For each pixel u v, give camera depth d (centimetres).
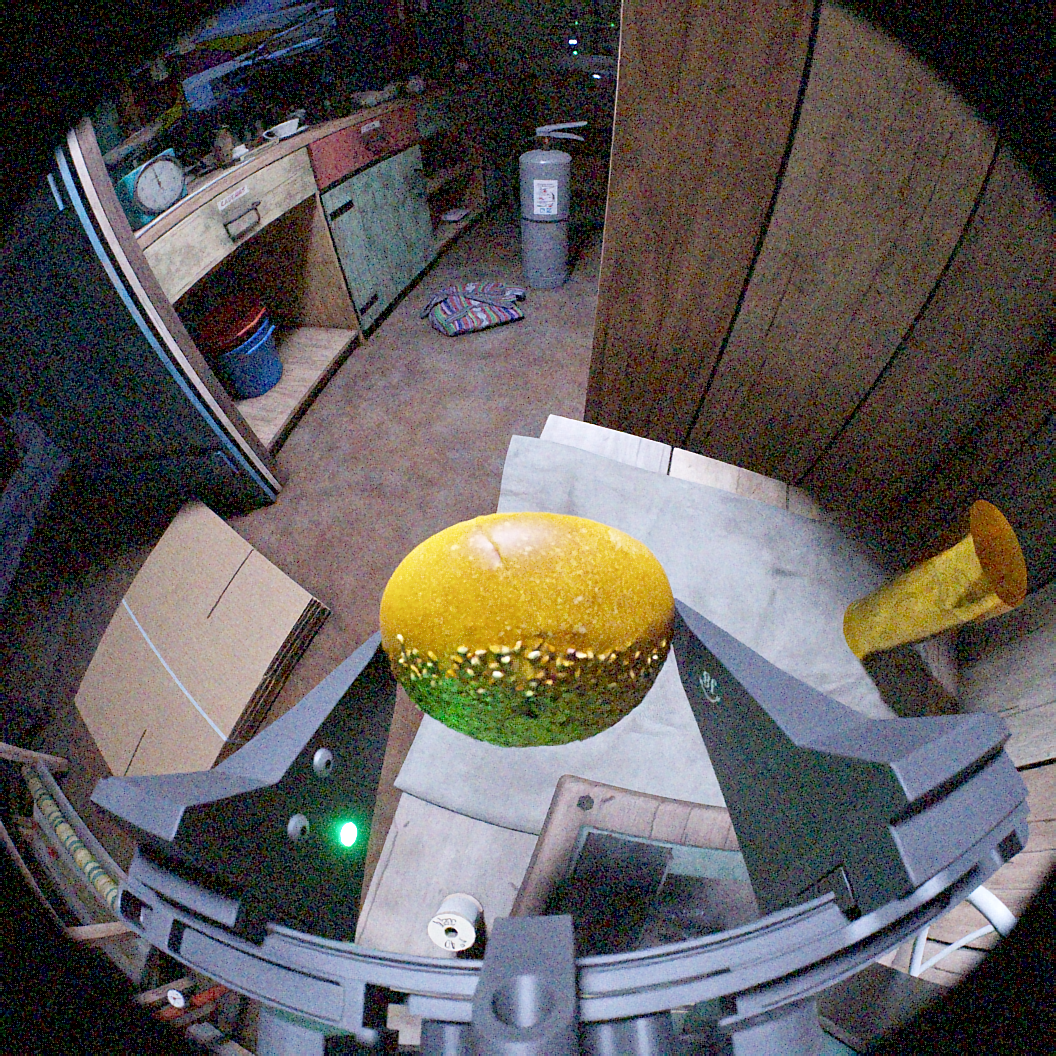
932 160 12.8
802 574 32.0
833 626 29.8
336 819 7.1
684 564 32.5
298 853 5.7
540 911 17.6
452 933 17.9
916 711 25.7
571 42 141.3
